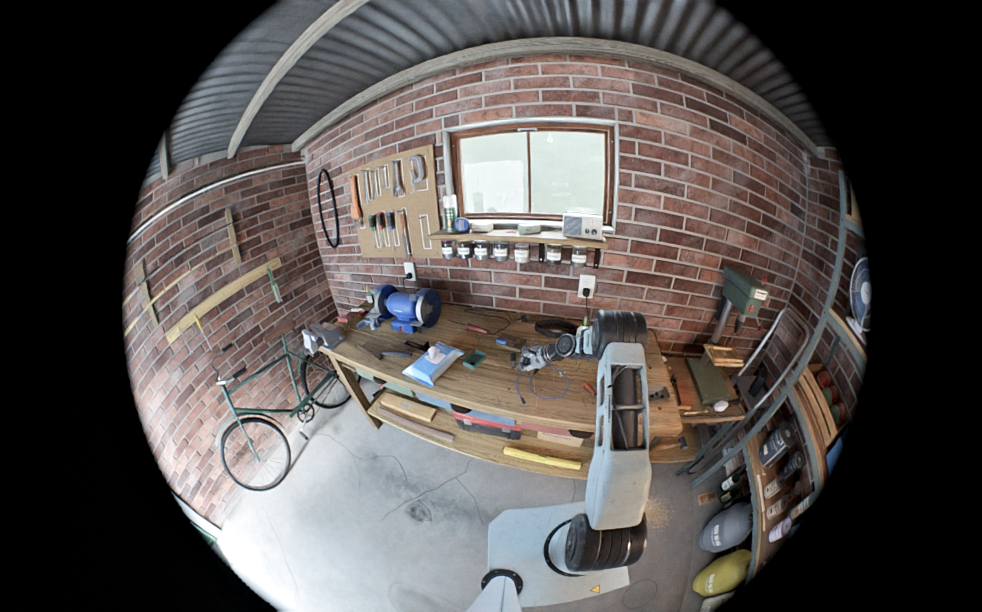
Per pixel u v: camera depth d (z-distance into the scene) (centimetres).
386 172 106.3
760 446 43.8
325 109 77.0
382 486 107.8
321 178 123.1
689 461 87.9
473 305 133.7
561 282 110.0
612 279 100.7
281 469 93.5
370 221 119.8
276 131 71.1
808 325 38.5
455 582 56.3
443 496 107.2
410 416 136.7
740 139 42.6
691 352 101.5
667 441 100.6
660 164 68.9
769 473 28.6
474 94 76.9
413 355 97.0
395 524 85.6
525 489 111.3
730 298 69.0
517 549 30.9
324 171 116.6
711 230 71.6
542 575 24.2
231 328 83.8
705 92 39.7
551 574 24.1
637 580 40.2
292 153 104.3
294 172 113.1
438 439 122.4
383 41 39.0
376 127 96.2
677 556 42.9
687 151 60.9
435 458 131.5
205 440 40.5
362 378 196.6
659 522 70.7
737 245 68.2
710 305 86.5
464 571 63.5
